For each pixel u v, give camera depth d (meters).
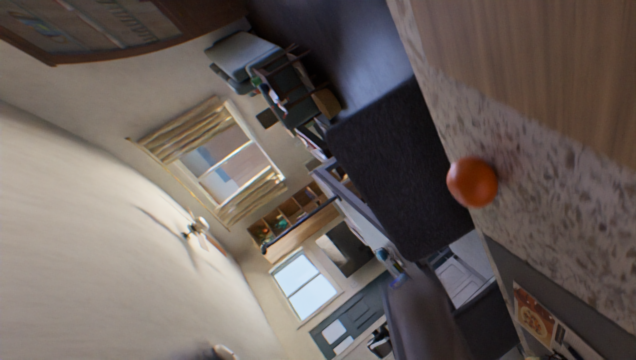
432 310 0.080
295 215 7.044
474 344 1.299
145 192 4.749
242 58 4.174
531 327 0.793
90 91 4.720
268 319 5.648
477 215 0.609
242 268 6.502
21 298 2.272
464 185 0.436
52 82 4.616
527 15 0.250
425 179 0.803
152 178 5.334
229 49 4.600
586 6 0.213
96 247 2.979
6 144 3.692
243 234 6.662
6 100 4.587
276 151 6.411
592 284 0.467
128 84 4.814
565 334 0.656
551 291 0.583
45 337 2.135
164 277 3.412
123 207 3.883
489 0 0.265
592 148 0.288
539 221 0.460
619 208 0.332
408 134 0.716
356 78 3.424
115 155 5.021
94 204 3.533
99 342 2.259
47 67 4.574
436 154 0.781
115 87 4.779
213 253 5.556
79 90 4.691
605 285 0.444
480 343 1.314
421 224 0.860
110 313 2.487
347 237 6.101
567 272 0.497
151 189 5.040
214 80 5.296
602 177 0.321
